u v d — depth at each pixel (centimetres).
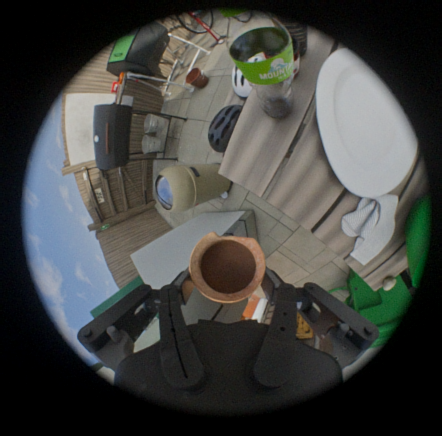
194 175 64.8
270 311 132.4
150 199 205.3
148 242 161.4
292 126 14.4
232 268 13.8
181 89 82.3
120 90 27.5
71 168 42.6
